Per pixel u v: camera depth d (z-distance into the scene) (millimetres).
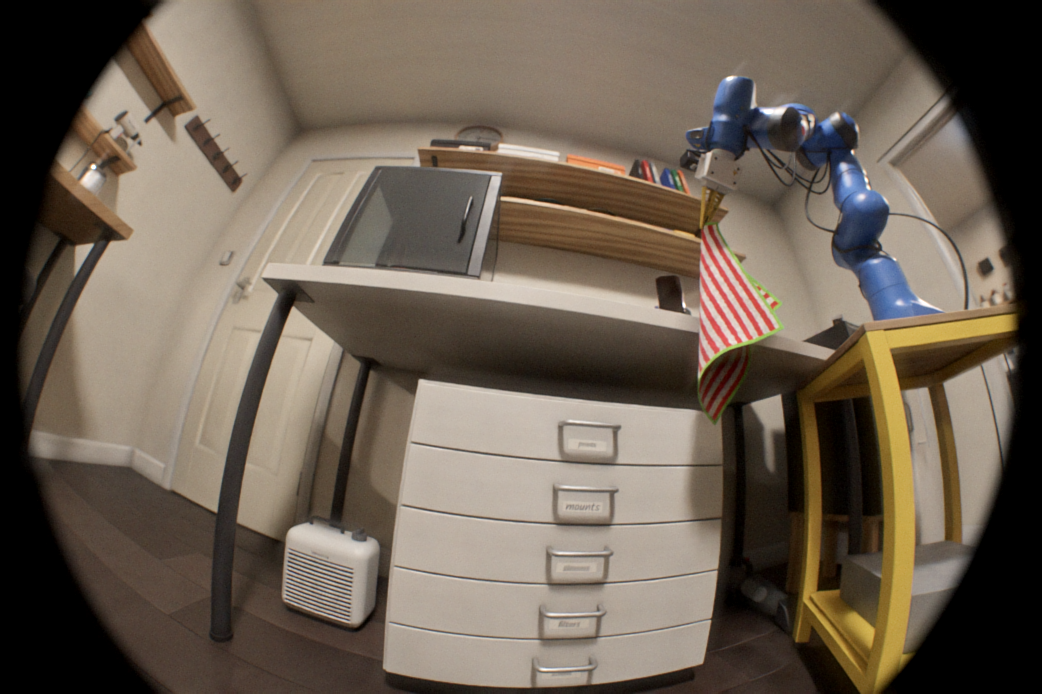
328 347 1052
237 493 380
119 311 668
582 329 582
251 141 1197
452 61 1248
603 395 1089
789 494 762
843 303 1214
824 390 466
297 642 350
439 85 1392
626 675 337
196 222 1010
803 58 789
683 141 1547
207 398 906
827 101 928
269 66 1058
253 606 395
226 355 990
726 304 453
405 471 460
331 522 580
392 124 1622
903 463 202
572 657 351
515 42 1136
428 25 1037
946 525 238
